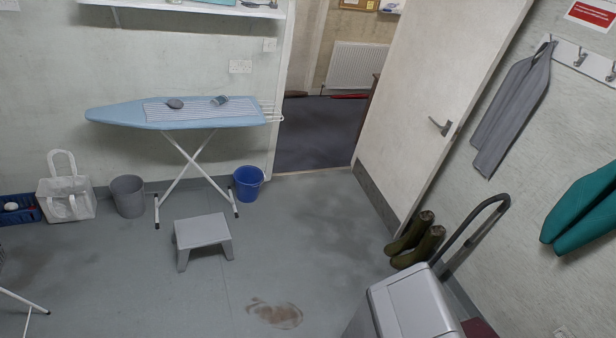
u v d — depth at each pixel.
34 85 1.784
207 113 1.953
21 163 2.044
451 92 1.930
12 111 1.832
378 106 2.657
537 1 1.616
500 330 1.984
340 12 3.673
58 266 1.960
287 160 3.137
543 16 1.597
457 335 1.169
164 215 2.389
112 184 2.215
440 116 2.027
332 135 3.613
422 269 1.380
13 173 2.069
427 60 2.096
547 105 1.619
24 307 1.757
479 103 1.978
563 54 1.516
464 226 1.840
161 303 1.903
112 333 1.737
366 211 2.796
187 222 2.108
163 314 1.858
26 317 1.722
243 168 2.619
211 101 2.020
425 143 2.171
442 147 2.030
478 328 1.930
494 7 1.627
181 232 2.042
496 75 1.857
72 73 1.808
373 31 3.969
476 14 1.728
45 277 1.897
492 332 1.909
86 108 1.958
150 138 2.233
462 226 1.848
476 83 1.761
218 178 2.672
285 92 4.023
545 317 1.724
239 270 2.159
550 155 1.628
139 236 2.218
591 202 1.390
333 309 2.065
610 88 1.381
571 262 1.584
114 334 1.735
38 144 2.002
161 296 1.935
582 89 1.475
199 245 1.999
